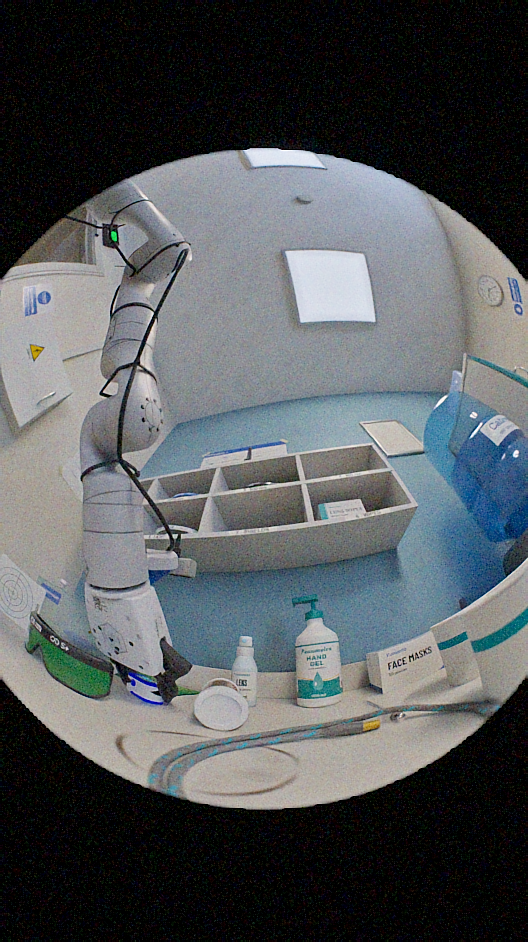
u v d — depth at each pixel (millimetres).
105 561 133
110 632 126
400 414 1009
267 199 369
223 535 395
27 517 341
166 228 103
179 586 486
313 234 601
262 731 83
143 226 78
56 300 279
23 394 270
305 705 156
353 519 361
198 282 869
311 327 1099
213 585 479
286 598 422
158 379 1307
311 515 393
